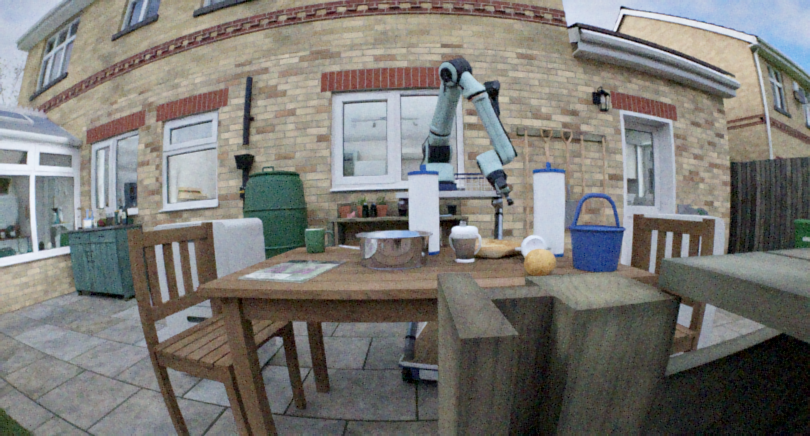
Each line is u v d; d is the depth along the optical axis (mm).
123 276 2503
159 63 2584
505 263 925
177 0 2467
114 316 2049
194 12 2484
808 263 96
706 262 124
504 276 755
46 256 2144
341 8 2627
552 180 971
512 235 2985
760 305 77
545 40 2731
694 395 168
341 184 2906
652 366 135
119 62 2513
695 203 3005
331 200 2886
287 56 2678
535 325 155
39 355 1070
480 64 2757
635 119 2978
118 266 2440
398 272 830
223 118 2733
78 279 2435
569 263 890
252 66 2674
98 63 2486
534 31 2715
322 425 1141
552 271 790
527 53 2753
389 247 848
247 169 2754
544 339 156
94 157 2714
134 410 964
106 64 2505
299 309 717
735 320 1742
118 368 1267
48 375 930
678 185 2970
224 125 2746
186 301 1033
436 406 1302
